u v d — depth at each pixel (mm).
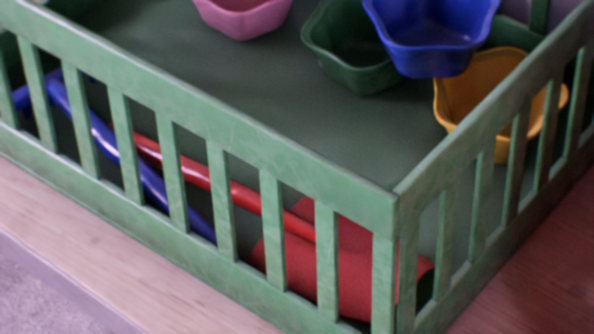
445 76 912
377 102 972
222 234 816
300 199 909
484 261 834
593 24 803
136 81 772
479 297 853
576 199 909
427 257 870
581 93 845
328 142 946
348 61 1000
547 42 763
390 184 916
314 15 976
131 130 816
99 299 864
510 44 992
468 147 729
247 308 850
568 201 908
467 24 938
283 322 831
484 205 792
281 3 998
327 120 961
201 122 753
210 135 755
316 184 717
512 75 744
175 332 842
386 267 723
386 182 917
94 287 869
